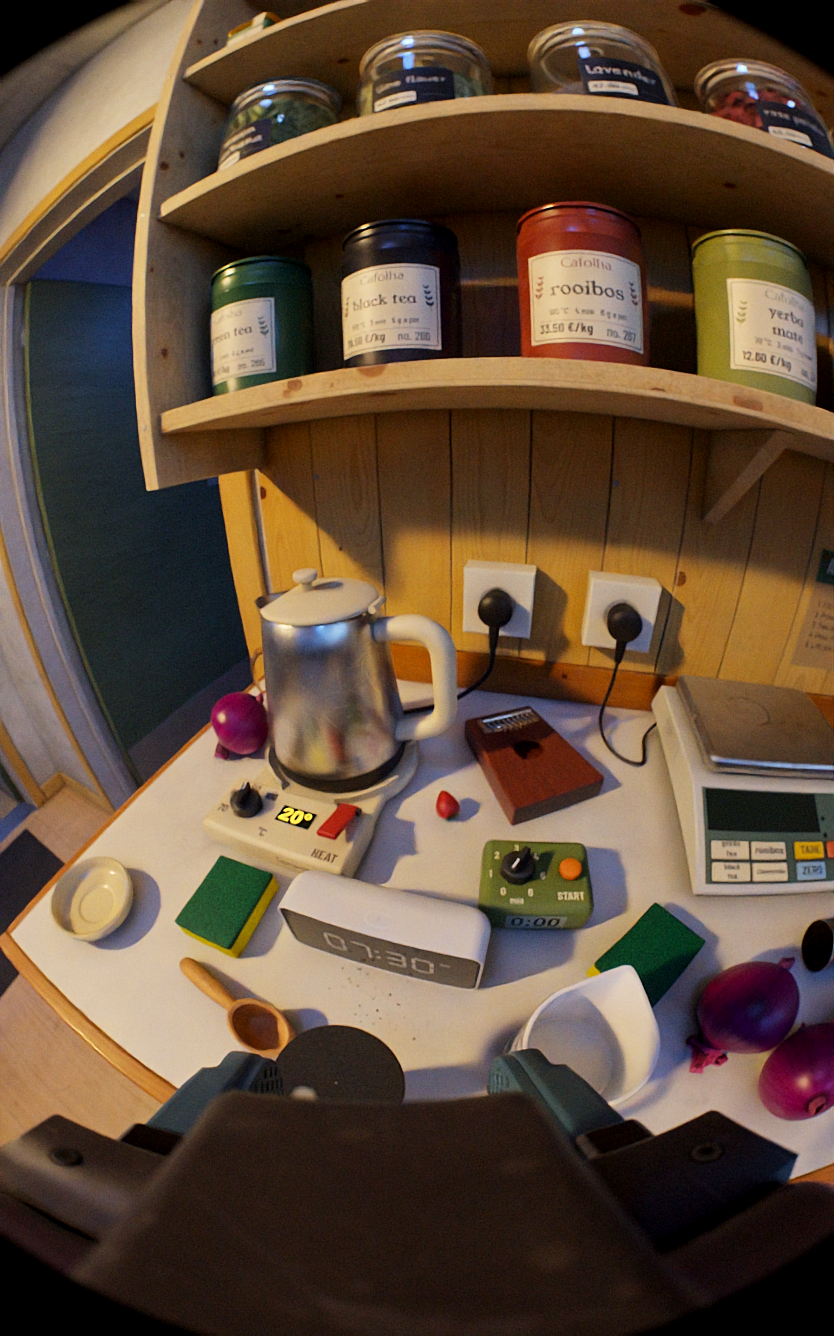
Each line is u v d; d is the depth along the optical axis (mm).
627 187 210
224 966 256
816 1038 108
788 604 411
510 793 395
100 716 1344
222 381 344
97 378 1001
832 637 401
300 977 256
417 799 428
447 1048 208
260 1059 64
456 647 588
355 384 285
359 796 402
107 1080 538
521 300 274
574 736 507
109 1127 414
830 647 407
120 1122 441
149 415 332
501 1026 220
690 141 112
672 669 505
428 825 396
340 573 587
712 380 208
